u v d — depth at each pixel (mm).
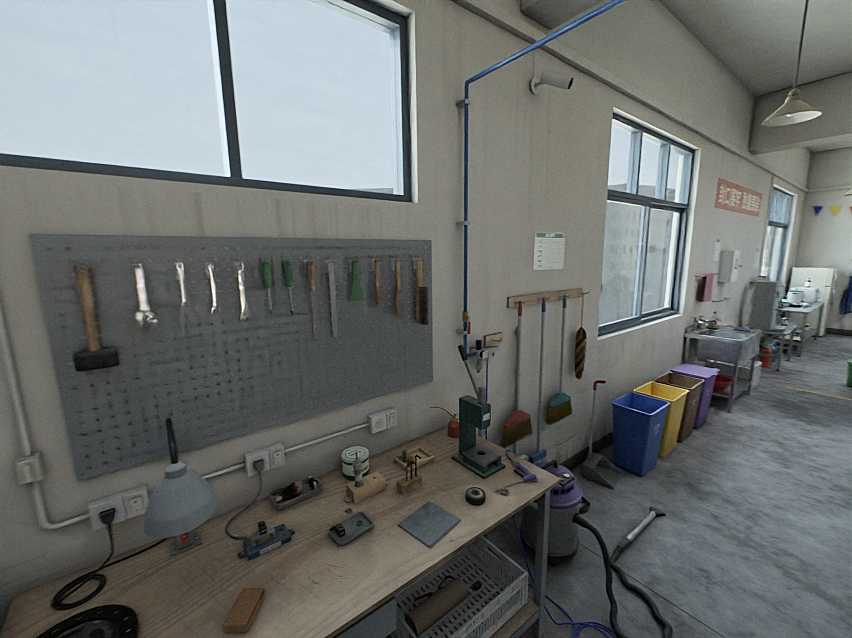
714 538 2367
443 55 1802
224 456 1418
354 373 1699
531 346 2555
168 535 903
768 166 5704
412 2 1663
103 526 1181
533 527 2185
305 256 1492
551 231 2528
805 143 4740
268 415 1482
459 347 1827
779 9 3162
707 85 3897
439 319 2004
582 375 3045
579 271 2813
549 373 2738
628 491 2844
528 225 2368
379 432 1853
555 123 2405
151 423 1244
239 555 1228
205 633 980
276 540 1269
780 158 6279
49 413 1101
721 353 4202
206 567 1189
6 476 1062
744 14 3223
